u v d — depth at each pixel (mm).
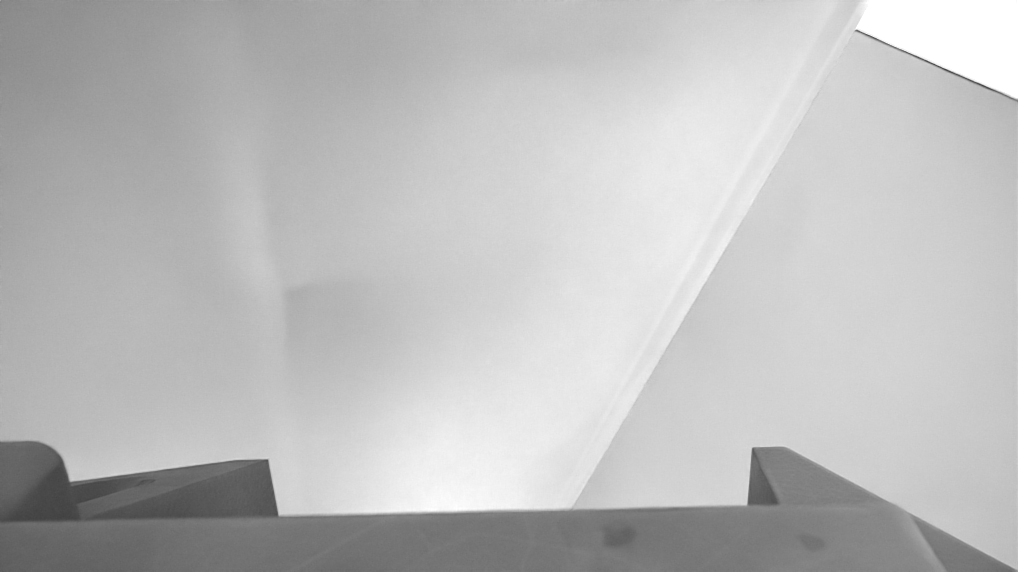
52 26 62
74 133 70
